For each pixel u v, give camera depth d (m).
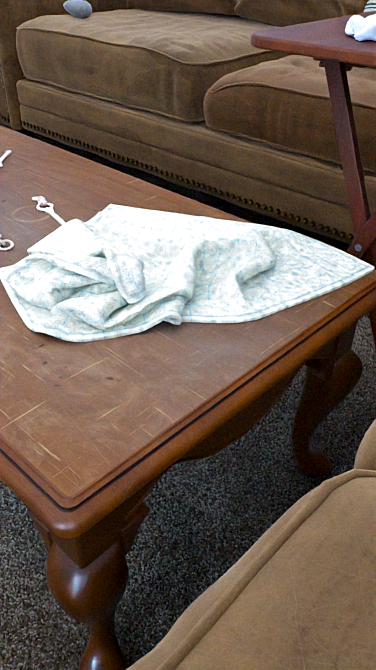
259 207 1.627
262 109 1.489
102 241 0.736
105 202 0.945
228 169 1.655
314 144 1.430
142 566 0.838
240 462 1.000
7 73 2.154
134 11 2.207
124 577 0.575
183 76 1.628
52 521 0.455
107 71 1.800
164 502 0.929
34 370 0.590
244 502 0.931
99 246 0.725
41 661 0.731
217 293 0.705
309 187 1.491
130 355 0.613
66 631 0.766
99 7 2.333
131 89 1.775
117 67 1.767
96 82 1.868
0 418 0.533
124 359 0.607
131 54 1.720
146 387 0.571
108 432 0.520
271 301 0.696
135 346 0.626
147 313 0.663
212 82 1.665
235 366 0.599
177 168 1.783
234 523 0.899
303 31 0.780
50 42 1.947
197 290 0.714
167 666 0.327
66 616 0.776
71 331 0.632
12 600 0.794
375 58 0.655
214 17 2.170
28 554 0.852
